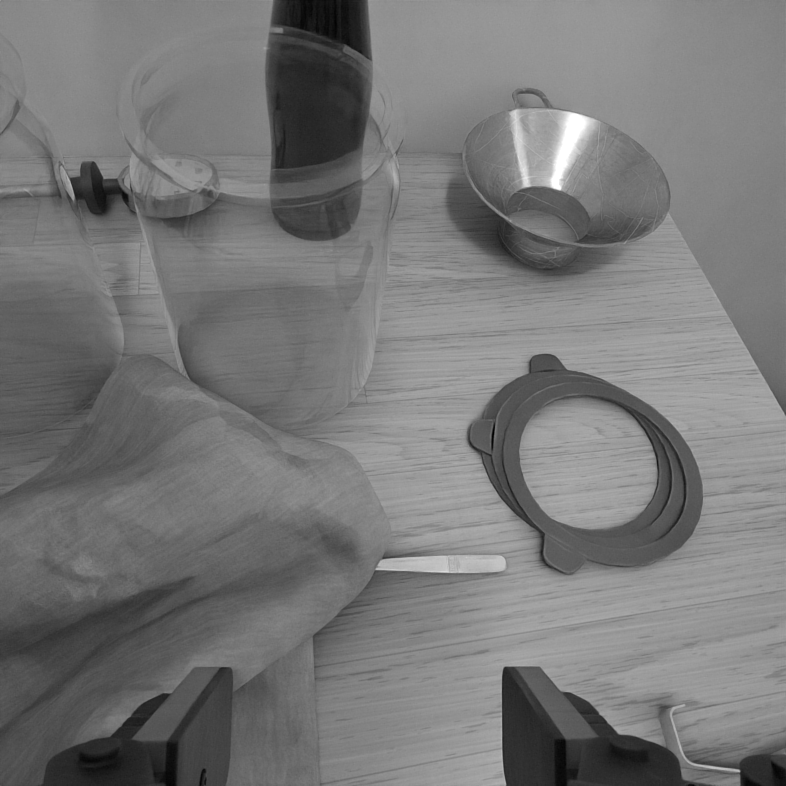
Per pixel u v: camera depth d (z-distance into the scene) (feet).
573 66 1.528
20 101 1.369
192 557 0.916
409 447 1.170
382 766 0.890
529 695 0.359
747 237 2.182
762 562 1.130
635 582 1.081
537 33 1.443
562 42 1.472
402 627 0.995
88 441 1.064
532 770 0.342
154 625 0.879
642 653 1.018
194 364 1.211
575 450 1.209
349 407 1.200
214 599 0.891
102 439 1.049
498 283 1.422
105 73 1.351
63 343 1.201
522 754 0.364
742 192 1.992
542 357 1.313
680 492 1.169
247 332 1.266
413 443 1.175
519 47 1.464
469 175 1.317
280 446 0.983
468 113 1.585
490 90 1.543
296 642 0.879
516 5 1.382
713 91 1.657
